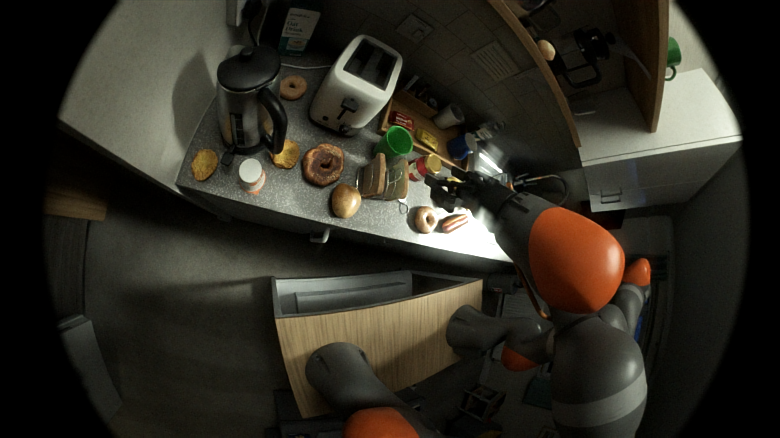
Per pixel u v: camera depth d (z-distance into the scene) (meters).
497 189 0.290
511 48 0.405
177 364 0.572
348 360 0.520
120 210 0.446
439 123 0.724
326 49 0.503
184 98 0.194
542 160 0.971
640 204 0.501
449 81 0.634
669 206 0.678
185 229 0.799
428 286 1.861
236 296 0.974
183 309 0.717
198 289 0.816
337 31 0.443
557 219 0.201
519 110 0.674
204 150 0.309
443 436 0.218
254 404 0.844
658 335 0.607
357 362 0.526
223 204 0.500
